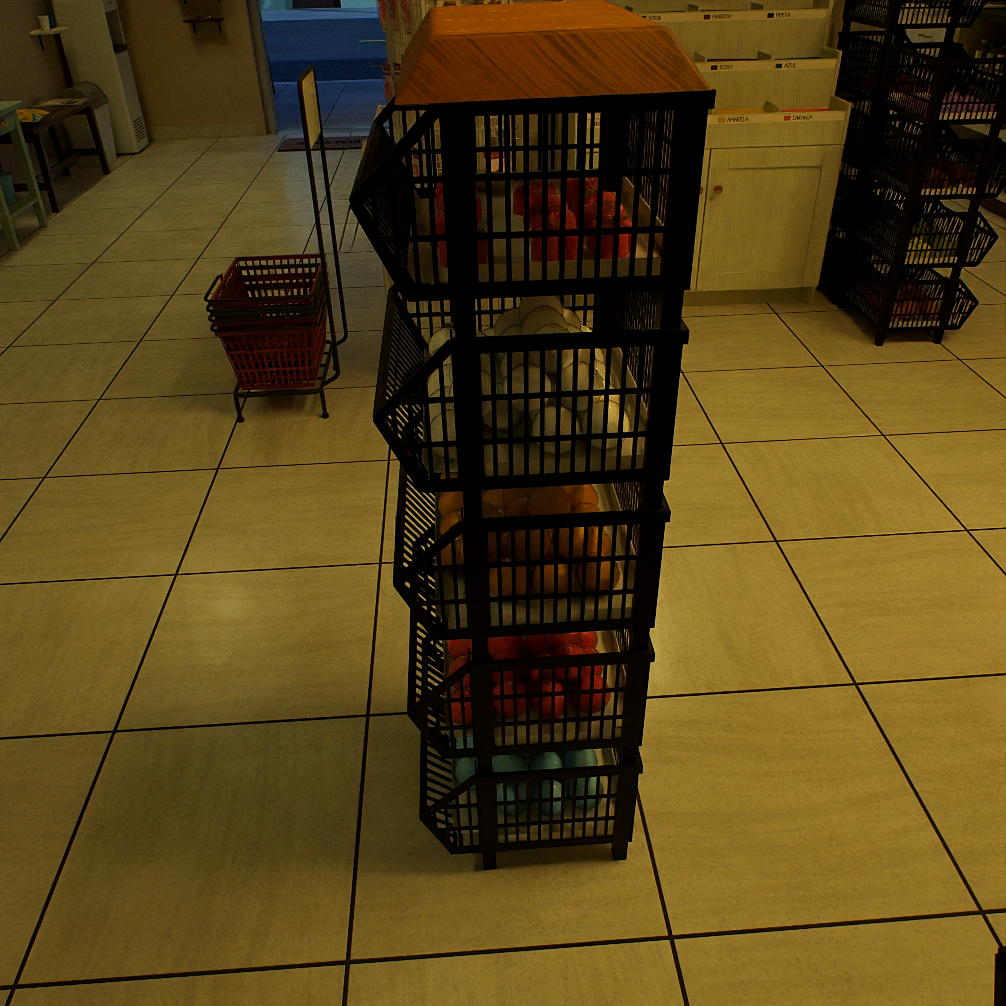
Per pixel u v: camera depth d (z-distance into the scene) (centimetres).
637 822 151.9
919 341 321.2
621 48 78.4
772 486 240.9
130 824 153.3
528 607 112.9
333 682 181.4
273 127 669.7
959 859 144.7
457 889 141.9
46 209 498.0
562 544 117.9
